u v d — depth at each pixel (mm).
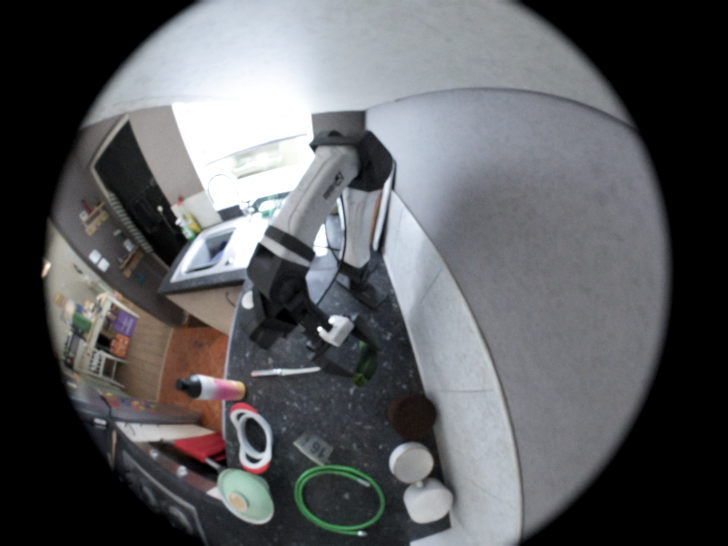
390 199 455
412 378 352
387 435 262
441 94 134
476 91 84
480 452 112
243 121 480
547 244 79
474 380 168
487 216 146
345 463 216
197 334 1184
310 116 547
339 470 201
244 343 399
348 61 67
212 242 810
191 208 706
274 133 587
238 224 827
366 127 562
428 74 78
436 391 278
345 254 383
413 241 353
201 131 417
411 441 247
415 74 85
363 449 241
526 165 78
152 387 647
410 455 219
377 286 522
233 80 53
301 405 307
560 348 63
